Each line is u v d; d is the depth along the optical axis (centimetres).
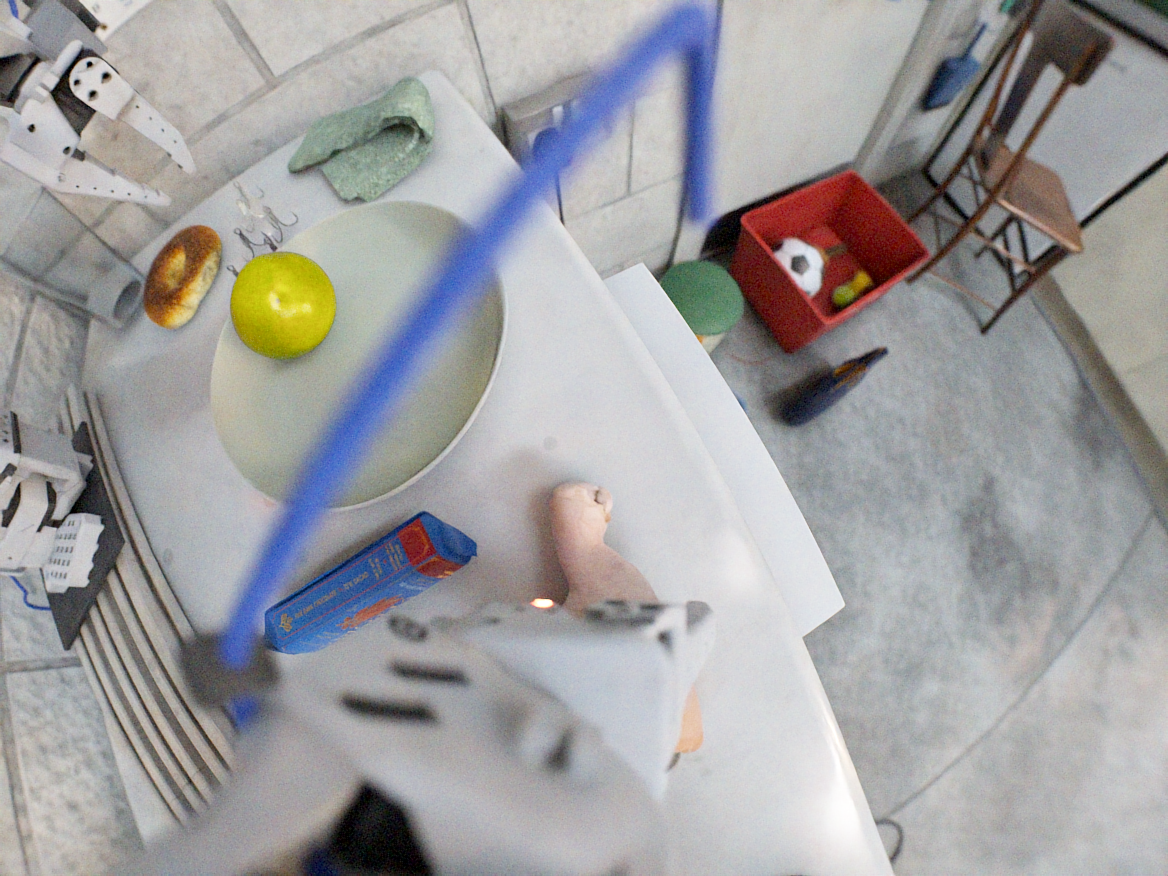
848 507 83.7
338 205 31.0
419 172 30.4
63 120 10.3
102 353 32.7
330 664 5.0
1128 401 53.1
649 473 19.3
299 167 32.9
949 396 84.8
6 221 26.8
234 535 22.2
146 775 13.8
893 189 112.7
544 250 25.2
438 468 21.5
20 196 26.2
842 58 59.4
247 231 31.7
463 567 19.3
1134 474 51.5
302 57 33.8
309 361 25.2
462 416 21.1
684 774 13.4
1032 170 56.1
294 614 16.4
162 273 30.1
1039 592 55.3
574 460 20.3
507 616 8.7
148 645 17.3
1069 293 66.2
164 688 16.0
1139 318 44.4
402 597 17.3
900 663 64.4
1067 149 50.5
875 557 77.1
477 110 48.6
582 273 24.2
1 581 20.3
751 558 16.9
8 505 15.1
